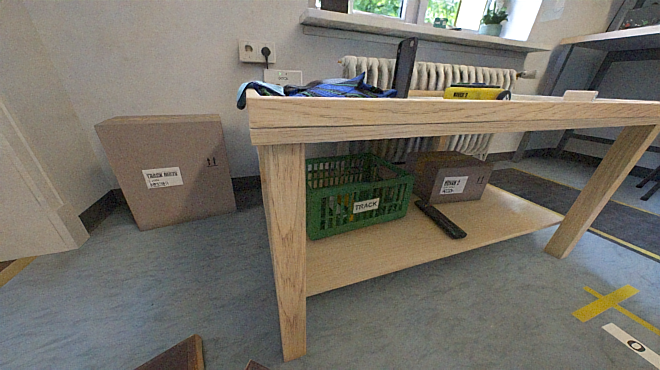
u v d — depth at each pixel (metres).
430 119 0.287
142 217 0.802
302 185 0.282
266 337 0.500
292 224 0.304
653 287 0.675
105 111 0.841
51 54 0.733
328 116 0.238
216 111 0.967
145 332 0.501
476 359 0.476
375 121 0.261
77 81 0.781
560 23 1.407
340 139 0.255
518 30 1.408
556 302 0.613
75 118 0.811
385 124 0.268
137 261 0.691
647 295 0.647
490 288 0.646
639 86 1.530
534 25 1.345
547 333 0.533
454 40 1.117
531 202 1.146
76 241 0.725
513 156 1.780
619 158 0.618
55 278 0.624
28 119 0.641
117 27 0.756
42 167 0.642
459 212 0.786
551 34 1.421
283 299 0.367
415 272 0.691
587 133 1.786
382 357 0.472
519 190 1.280
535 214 0.794
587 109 0.399
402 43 0.603
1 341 0.476
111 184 0.953
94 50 0.762
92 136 0.861
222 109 0.971
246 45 0.873
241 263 0.698
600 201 0.661
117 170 0.710
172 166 0.779
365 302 0.589
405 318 0.553
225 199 0.922
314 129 0.239
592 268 0.737
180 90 0.891
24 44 0.656
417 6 1.289
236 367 0.446
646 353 0.501
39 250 0.693
